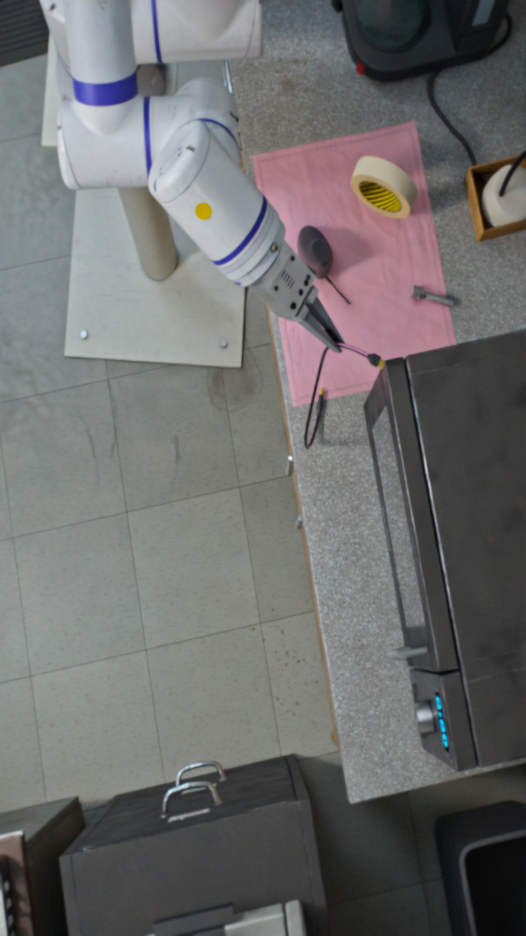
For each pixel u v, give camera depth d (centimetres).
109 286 262.1
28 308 262.5
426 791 247.8
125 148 129.4
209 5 147.8
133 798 232.8
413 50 170.4
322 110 173.6
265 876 176.8
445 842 226.1
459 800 247.6
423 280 169.7
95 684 250.5
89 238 263.7
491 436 137.1
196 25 151.6
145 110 129.6
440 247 170.6
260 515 256.1
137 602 253.1
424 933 243.6
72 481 256.9
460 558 135.0
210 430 258.8
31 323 262.0
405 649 153.6
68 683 250.5
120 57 125.0
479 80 174.5
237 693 250.5
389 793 159.3
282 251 128.9
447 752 135.7
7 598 253.1
